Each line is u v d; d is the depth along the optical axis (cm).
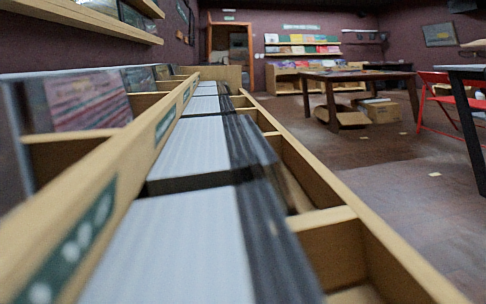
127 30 43.4
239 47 953.0
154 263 7.9
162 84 42.9
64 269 6.2
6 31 21.9
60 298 6.0
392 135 145.1
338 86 331.3
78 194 6.9
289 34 382.9
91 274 7.6
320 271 12.9
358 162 108.6
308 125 169.6
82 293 7.1
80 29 34.3
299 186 23.2
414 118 172.0
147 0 56.9
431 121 174.9
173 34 117.2
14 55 22.8
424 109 214.8
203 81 73.9
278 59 366.6
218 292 6.8
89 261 7.5
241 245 8.6
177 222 9.8
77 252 6.8
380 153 118.3
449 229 65.7
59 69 29.6
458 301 9.2
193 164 15.3
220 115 30.3
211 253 8.2
